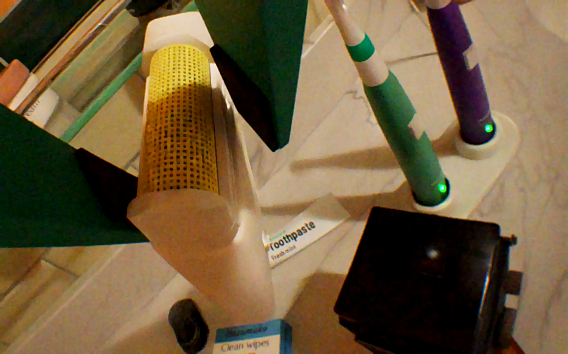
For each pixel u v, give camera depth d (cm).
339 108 43.2
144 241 7.7
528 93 27.6
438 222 15.3
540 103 26.2
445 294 12.8
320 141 41.7
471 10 38.4
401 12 44.4
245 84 6.5
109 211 6.0
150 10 24.5
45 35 30.2
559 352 14.6
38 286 36.7
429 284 13.5
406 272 14.6
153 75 8.2
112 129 35.4
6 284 35.0
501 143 25.5
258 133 9.0
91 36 19.9
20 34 29.3
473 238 13.7
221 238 6.6
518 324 17.6
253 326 28.7
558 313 16.2
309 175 39.4
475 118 24.3
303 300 29.8
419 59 39.5
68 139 20.3
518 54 30.6
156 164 6.4
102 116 34.7
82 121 20.4
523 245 20.7
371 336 15.4
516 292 13.5
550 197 21.3
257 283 9.9
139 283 39.5
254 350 26.6
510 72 30.2
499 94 29.7
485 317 12.2
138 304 40.4
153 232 6.2
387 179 32.7
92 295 37.4
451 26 20.1
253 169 41.3
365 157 36.1
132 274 38.7
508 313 14.1
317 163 39.8
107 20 20.0
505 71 30.6
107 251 38.3
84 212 5.4
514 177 24.3
